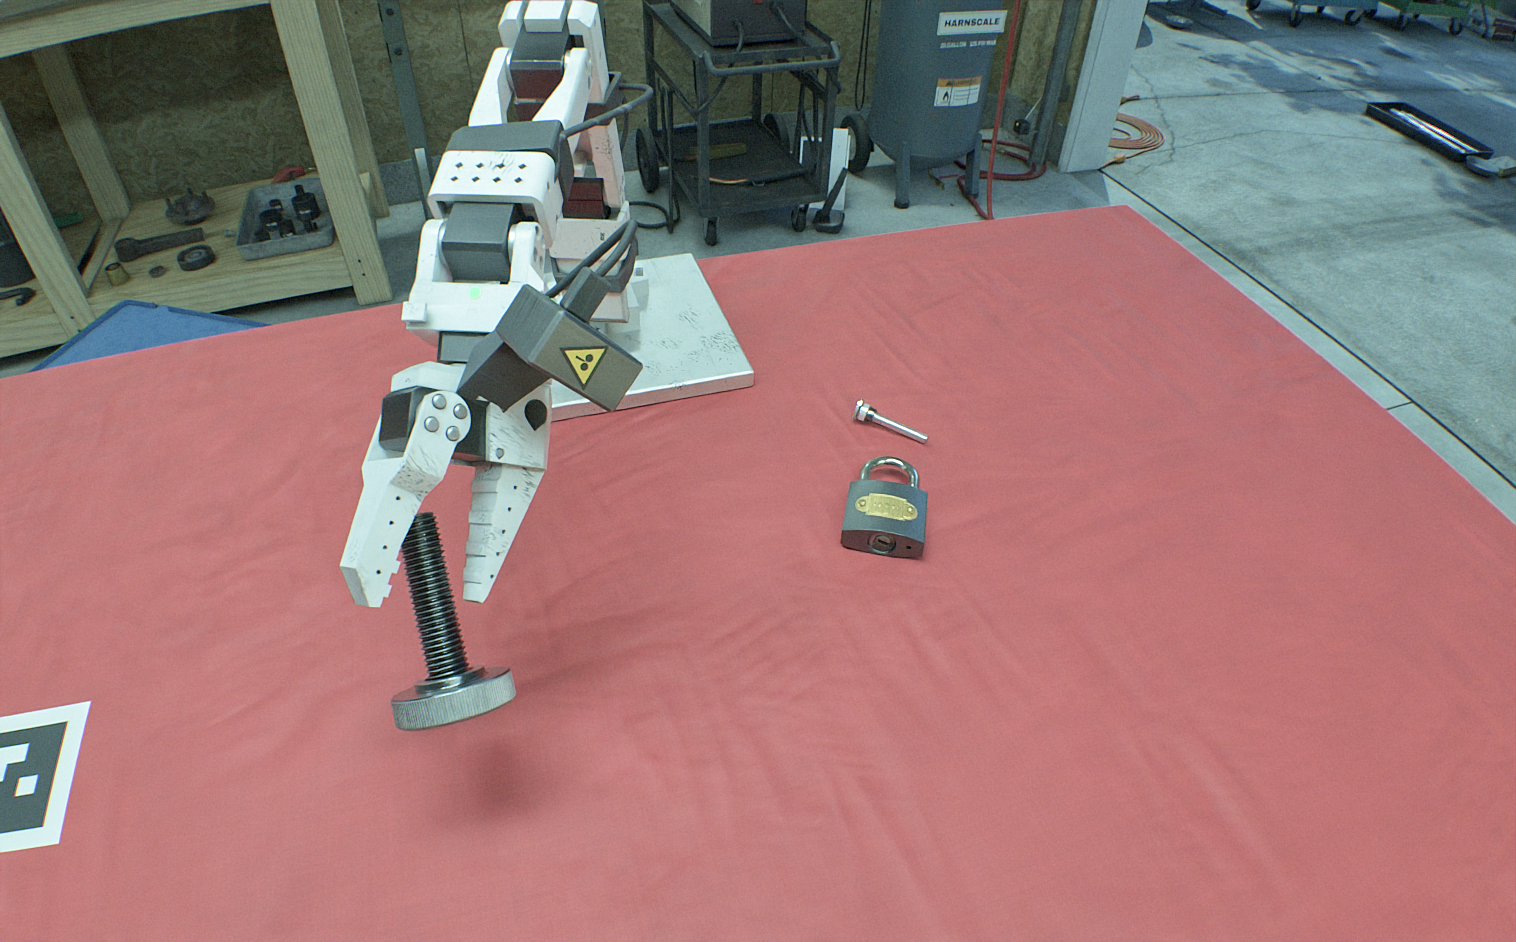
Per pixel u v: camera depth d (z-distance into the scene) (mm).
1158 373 654
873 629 474
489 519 366
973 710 437
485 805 396
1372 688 443
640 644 464
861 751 419
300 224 2180
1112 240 814
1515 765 404
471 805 396
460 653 359
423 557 353
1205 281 762
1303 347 688
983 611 484
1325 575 504
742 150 2597
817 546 518
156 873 363
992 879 373
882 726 430
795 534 525
